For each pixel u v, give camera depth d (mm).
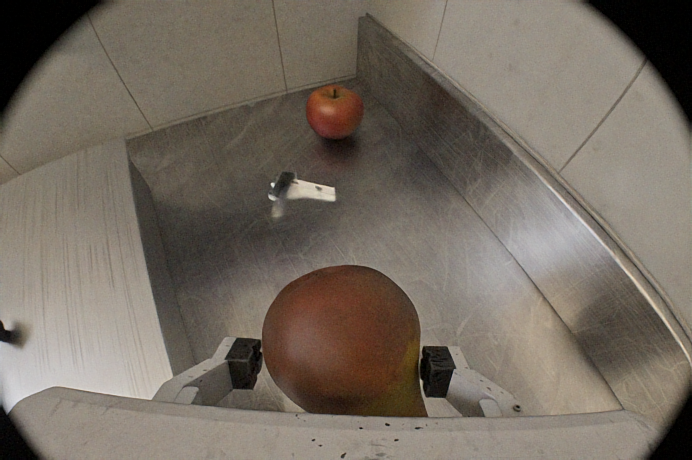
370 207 359
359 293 116
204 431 81
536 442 79
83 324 219
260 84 437
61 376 200
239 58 391
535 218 278
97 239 254
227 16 337
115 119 390
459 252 332
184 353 256
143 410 85
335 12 382
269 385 269
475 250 333
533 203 273
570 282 269
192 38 344
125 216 265
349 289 116
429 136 373
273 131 418
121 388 199
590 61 190
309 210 356
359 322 110
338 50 435
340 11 383
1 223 263
